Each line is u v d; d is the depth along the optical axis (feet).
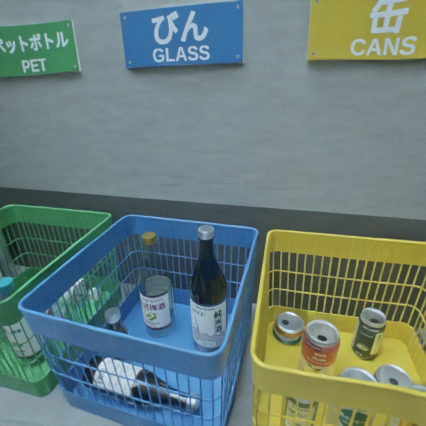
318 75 1.738
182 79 1.953
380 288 2.205
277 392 1.182
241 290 1.517
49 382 1.869
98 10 1.904
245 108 1.924
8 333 1.905
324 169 1.954
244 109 1.929
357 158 1.873
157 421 1.572
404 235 1.992
